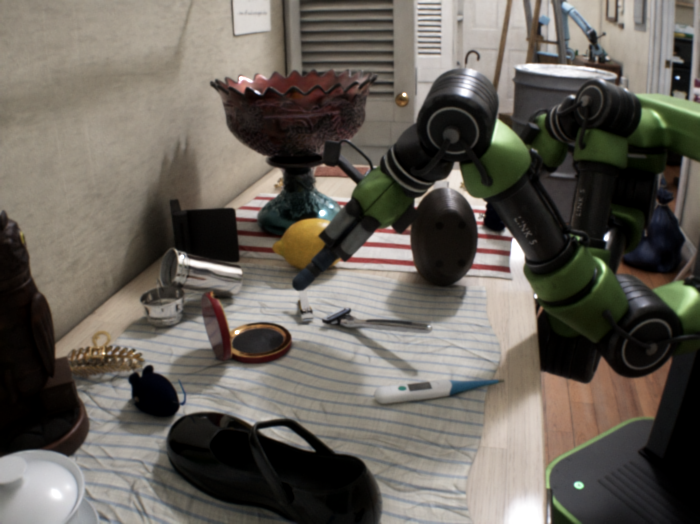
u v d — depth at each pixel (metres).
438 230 0.742
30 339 0.467
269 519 0.443
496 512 0.441
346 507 0.377
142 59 0.827
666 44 3.550
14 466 0.366
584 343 0.800
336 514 0.379
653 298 0.646
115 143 0.788
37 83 0.621
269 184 1.270
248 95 0.846
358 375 0.622
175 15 0.899
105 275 0.793
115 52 0.760
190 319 0.739
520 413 0.554
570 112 0.796
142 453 0.512
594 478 1.231
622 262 2.903
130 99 0.811
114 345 0.682
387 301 0.771
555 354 0.824
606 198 0.772
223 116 1.114
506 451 0.506
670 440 1.205
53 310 0.690
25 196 0.626
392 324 0.659
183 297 0.729
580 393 1.937
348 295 0.789
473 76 0.565
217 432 0.478
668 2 3.431
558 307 0.643
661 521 1.083
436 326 0.709
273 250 0.849
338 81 1.030
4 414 0.482
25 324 0.461
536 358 0.639
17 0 0.564
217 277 0.752
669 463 1.214
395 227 0.647
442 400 0.576
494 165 0.562
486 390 0.588
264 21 1.252
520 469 0.484
